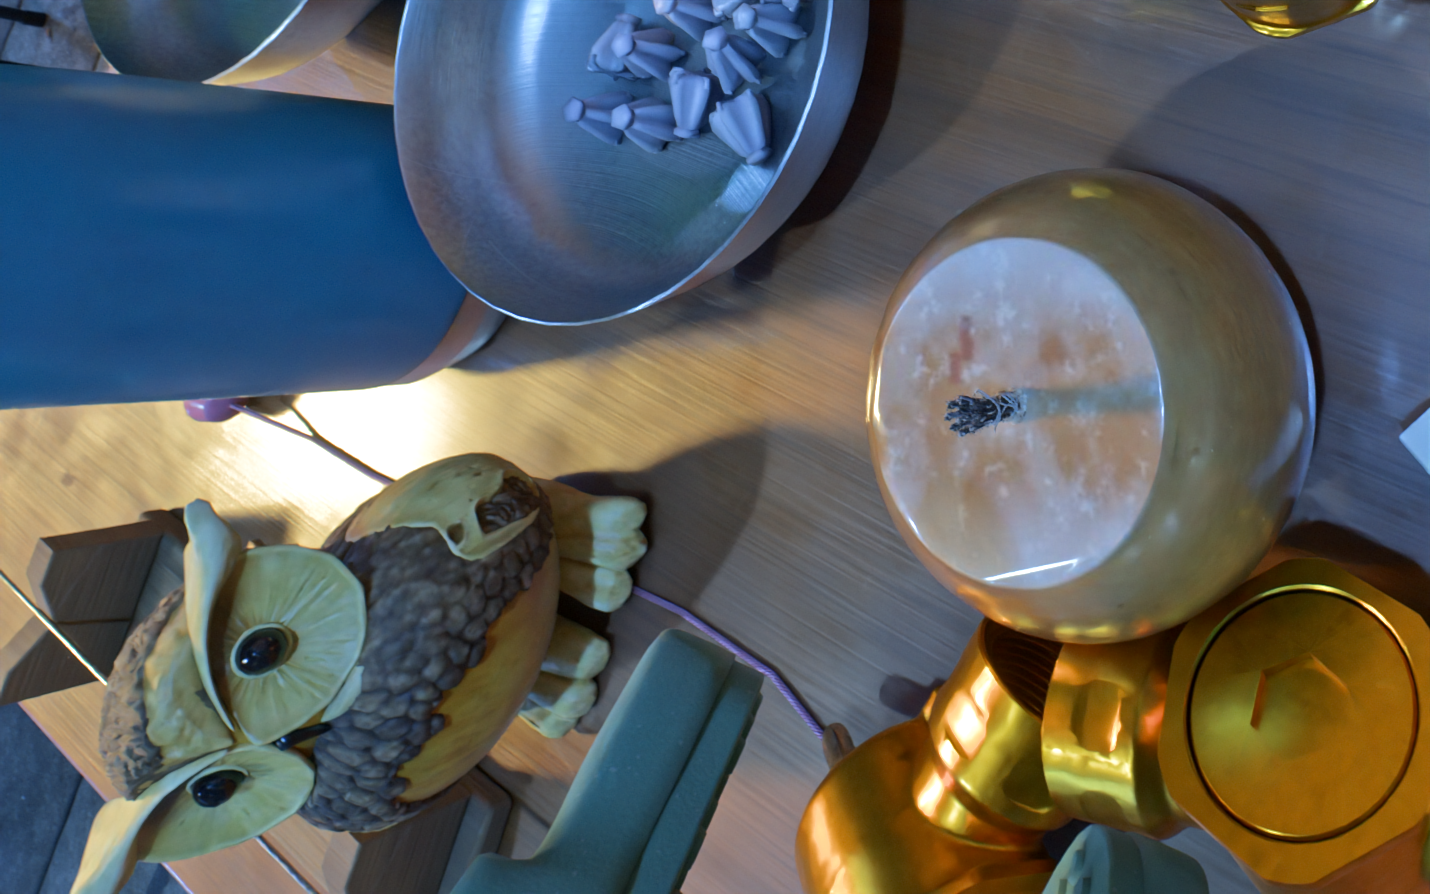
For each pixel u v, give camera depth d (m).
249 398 0.360
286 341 0.266
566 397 0.307
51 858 1.491
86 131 0.235
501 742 0.292
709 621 0.274
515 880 0.082
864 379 0.271
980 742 0.200
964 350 0.188
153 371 0.248
